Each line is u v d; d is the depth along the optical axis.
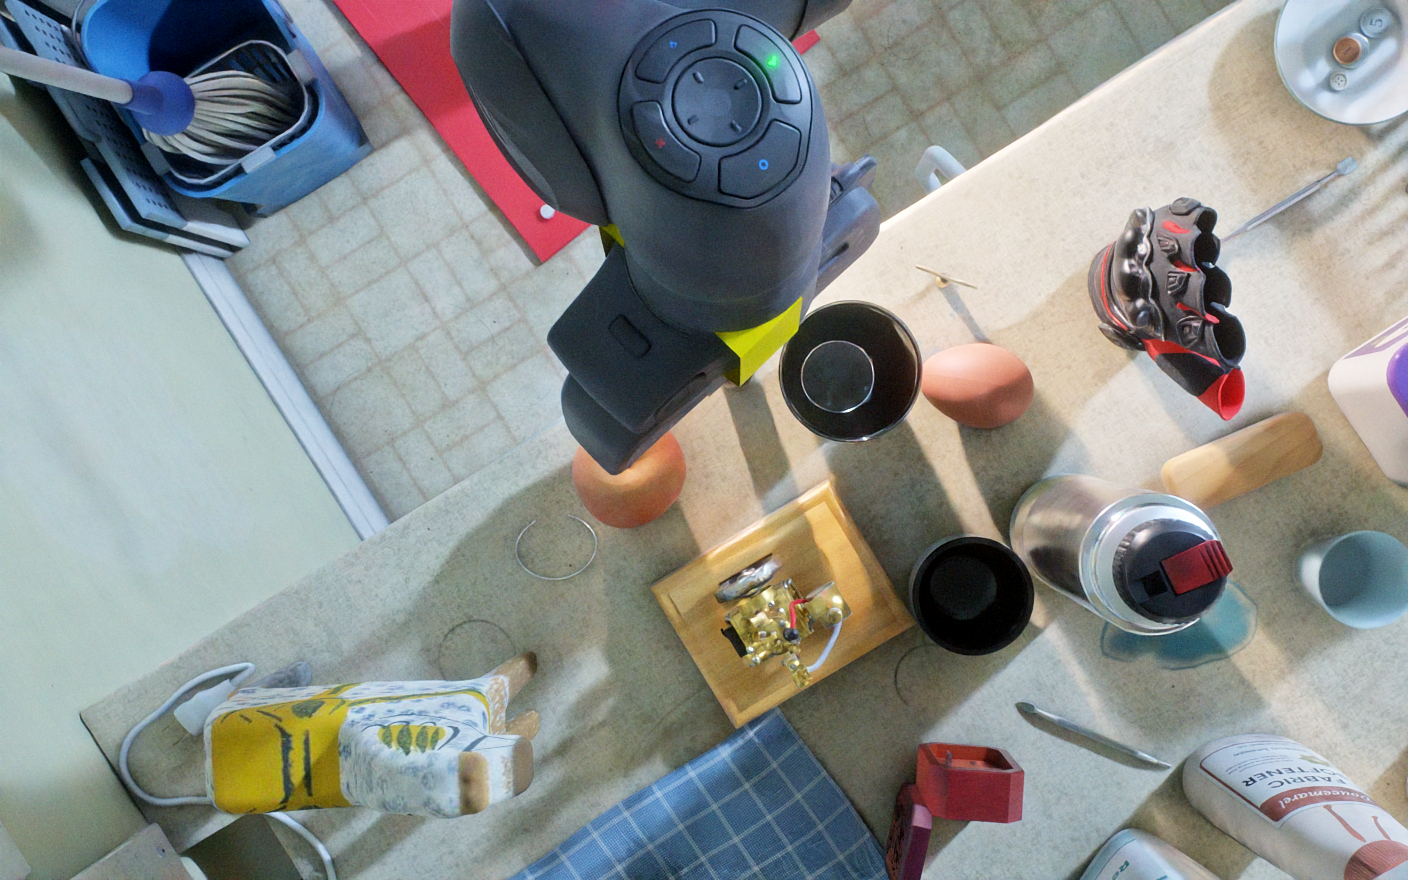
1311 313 0.973
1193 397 0.977
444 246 1.910
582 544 0.994
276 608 1.002
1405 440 0.890
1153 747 0.988
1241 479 0.943
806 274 0.588
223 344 1.763
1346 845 0.788
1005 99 1.880
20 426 1.175
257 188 1.744
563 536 0.994
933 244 0.978
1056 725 0.989
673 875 1.000
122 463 1.309
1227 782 0.915
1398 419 0.878
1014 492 0.983
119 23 1.707
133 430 1.373
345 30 1.903
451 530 0.996
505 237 1.907
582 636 0.997
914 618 0.989
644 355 0.613
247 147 1.667
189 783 1.009
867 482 0.986
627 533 0.993
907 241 0.979
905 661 0.990
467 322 1.913
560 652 0.998
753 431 0.987
